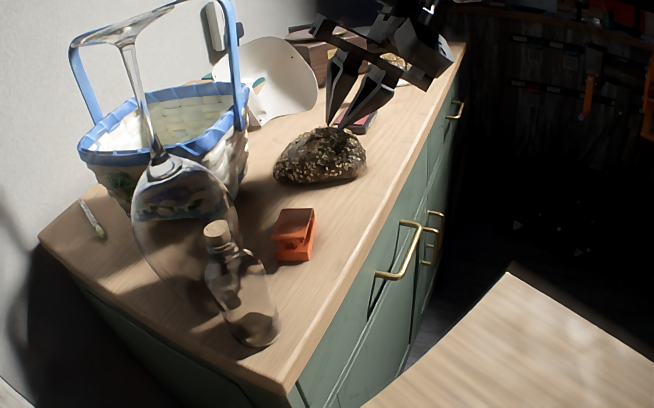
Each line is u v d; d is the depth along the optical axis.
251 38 0.835
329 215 0.371
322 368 0.352
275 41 0.553
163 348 0.377
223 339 0.258
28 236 0.411
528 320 0.364
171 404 0.741
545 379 0.295
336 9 1.206
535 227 1.513
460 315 1.209
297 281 0.302
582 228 1.245
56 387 0.444
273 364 0.237
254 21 0.829
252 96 0.560
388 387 0.332
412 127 0.518
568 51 1.383
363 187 0.405
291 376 0.239
